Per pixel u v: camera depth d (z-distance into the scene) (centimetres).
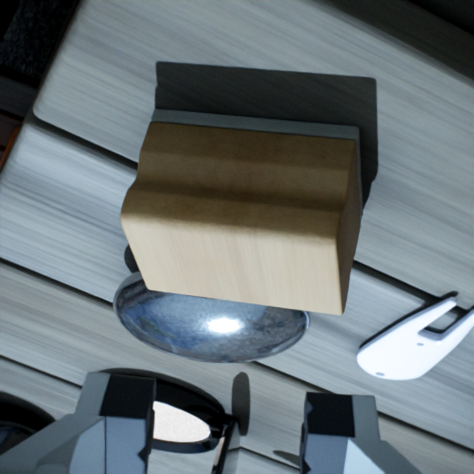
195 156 28.6
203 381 47.1
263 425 50.2
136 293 36.2
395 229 32.5
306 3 24.9
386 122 28.1
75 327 45.1
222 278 29.5
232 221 27.3
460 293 35.0
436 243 32.7
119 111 30.5
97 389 20.6
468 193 30.0
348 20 25.2
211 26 26.4
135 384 20.8
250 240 27.3
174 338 36.5
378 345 38.9
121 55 28.2
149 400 20.4
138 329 37.3
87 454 19.6
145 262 29.7
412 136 28.3
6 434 54.9
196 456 56.7
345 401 20.7
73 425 19.4
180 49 27.4
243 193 28.0
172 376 47.5
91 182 34.3
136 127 31.0
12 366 51.3
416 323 36.7
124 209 28.0
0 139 111.7
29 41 115.2
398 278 35.2
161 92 29.2
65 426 19.3
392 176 30.1
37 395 54.1
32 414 57.0
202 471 58.8
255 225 27.1
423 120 27.6
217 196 27.9
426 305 36.4
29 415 57.3
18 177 35.1
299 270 28.1
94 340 45.9
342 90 27.3
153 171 28.9
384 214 31.9
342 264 28.2
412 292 36.1
